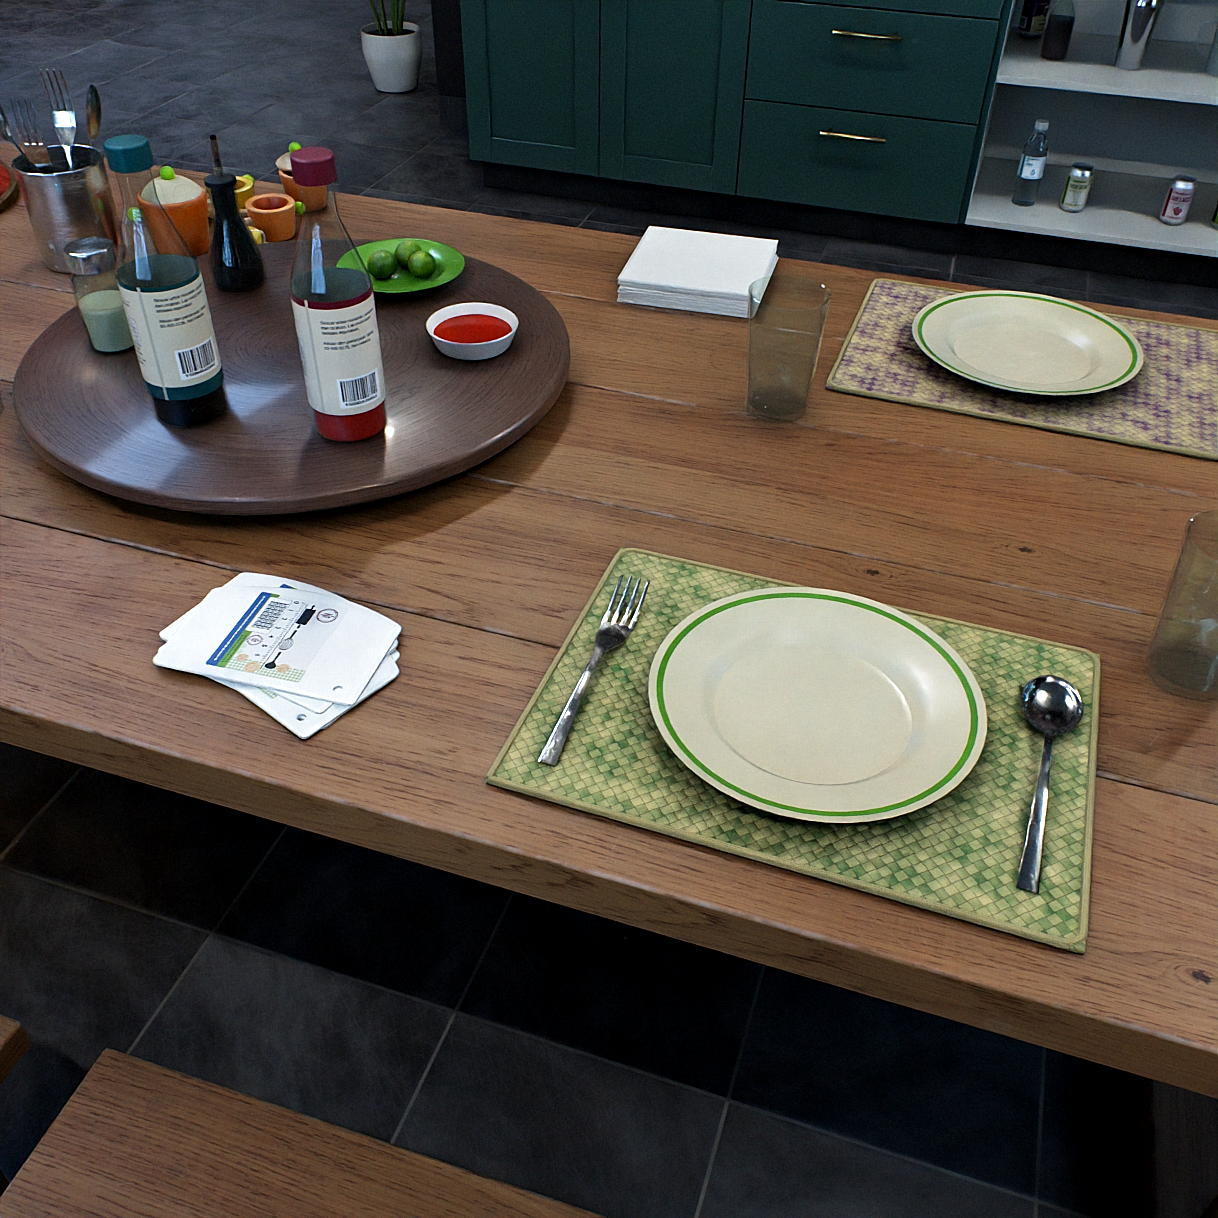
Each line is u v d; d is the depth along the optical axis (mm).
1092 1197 1284
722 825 711
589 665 802
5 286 1277
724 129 3150
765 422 1079
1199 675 824
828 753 755
